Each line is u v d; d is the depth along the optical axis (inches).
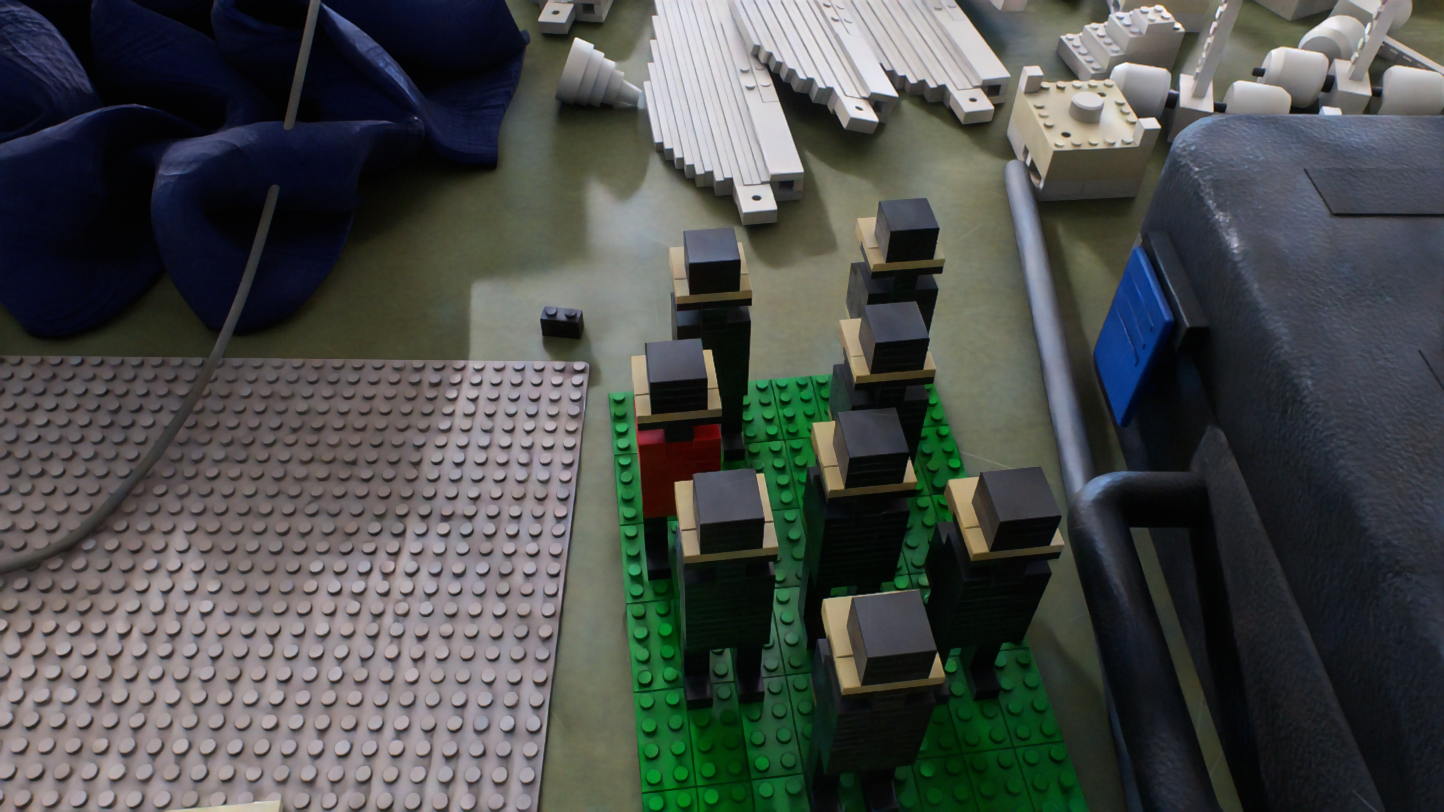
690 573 10.89
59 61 17.58
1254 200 12.87
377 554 14.38
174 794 12.16
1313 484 10.67
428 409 16.06
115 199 18.90
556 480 15.27
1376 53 22.90
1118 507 12.76
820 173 20.41
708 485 10.38
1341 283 11.86
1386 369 10.97
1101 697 13.18
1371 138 13.79
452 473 15.25
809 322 17.63
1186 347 13.10
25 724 12.63
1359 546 9.92
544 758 12.56
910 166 20.61
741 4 22.92
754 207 18.97
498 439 15.77
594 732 12.78
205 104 19.12
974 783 12.30
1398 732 9.35
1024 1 23.26
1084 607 14.04
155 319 17.46
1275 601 11.37
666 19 23.68
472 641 13.52
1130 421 14.48
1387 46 22.67
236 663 13.27
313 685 13.09
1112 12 24.63
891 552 12.02
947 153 20.92
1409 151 13.61
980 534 10.64
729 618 11.40
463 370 16.71
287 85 19.24
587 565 14.37
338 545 14.47
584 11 24.04
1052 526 10.31
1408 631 9.22
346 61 19.21
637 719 12.77
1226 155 13.49
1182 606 13.58
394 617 13.74
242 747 12.49
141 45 18.39
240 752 12.48
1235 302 12.25
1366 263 12.10
